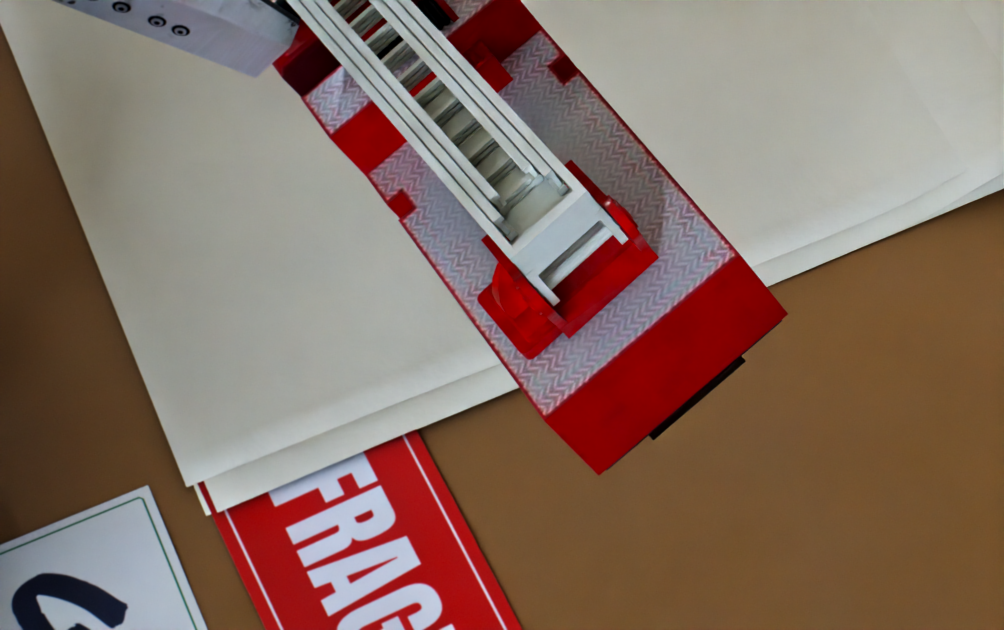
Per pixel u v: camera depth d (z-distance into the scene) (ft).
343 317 2.148
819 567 2.036
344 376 2.114
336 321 2.146
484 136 1.713
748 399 2.120
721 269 1.691
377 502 2.056
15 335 2.136
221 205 2.209
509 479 2.073
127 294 2.157
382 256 2.184
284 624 1.995
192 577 2.017
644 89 2.290
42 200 2.212
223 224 2.199
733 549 2.043
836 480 2.080
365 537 2.038
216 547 2.032
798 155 2.253
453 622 2.000
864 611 2.016
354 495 2.059
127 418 2.095
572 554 2.037
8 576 2.012
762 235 2.206
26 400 2.102
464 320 2.148
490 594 2.014
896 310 2.172
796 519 2.059
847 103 2.280
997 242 2.213
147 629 1.990
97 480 2.063
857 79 2.291
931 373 2.138
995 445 2.102
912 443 2.101
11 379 2.113
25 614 1.994
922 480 2.082
